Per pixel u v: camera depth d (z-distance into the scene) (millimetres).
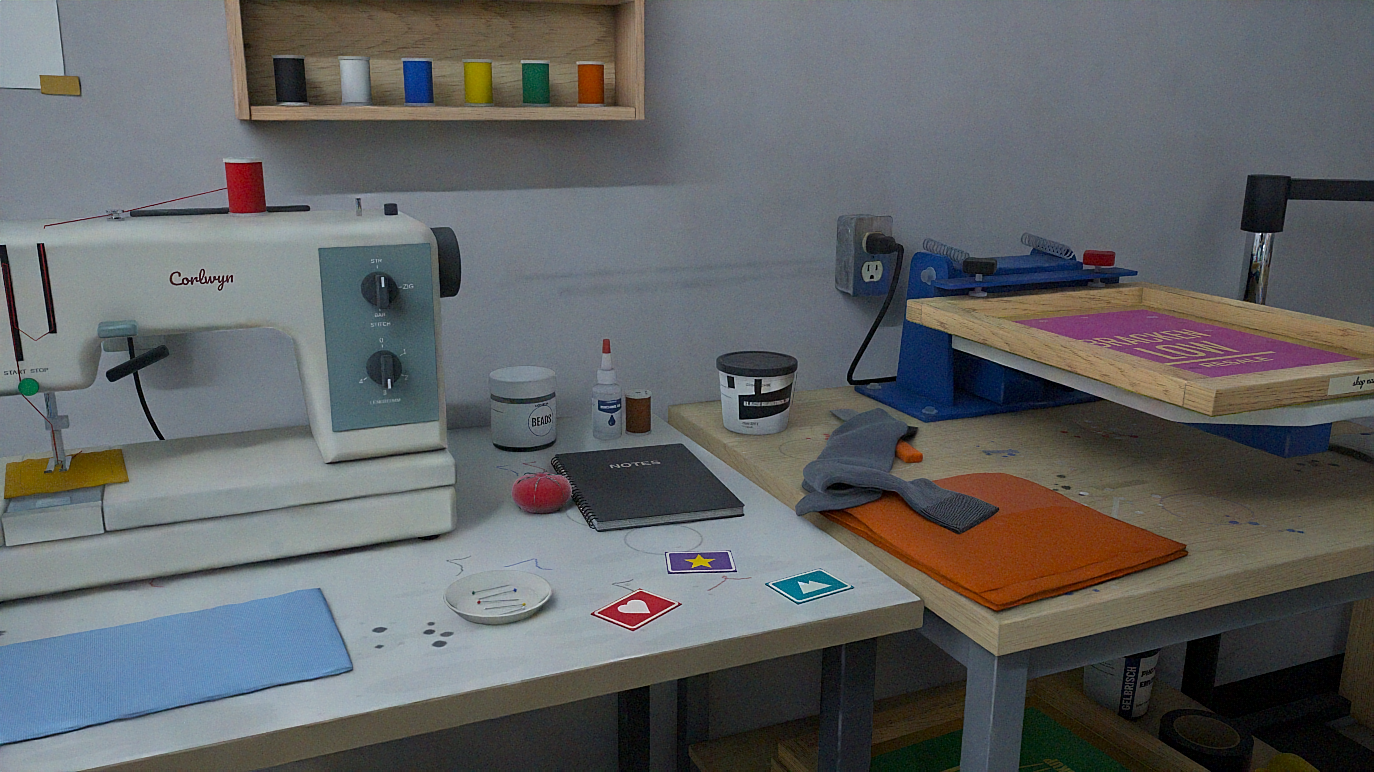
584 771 1567
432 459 1007
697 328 1471
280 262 928
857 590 928
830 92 1466
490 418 1386
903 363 1531
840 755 960
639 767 1518
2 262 846
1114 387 1089
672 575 954
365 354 973
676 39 1365
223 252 908
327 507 968
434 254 982
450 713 765
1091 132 1653
